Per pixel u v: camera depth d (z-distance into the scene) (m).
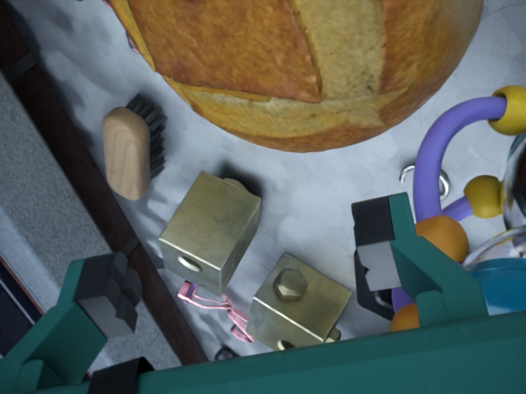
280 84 0.265
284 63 0.256
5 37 0.555
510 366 0.114
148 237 0.660
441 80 0.276
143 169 0.516
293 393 0.123
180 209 0.480
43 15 0.504
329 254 0.511
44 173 0.548
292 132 0.297
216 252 0.467
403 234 0.155
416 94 0.274
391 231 0.156
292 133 0.297
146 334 0.670
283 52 0.252
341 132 0.290
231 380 0.129
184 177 0.550
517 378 0.113
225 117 0.316
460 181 0.390
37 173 0.543
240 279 0.616
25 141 0.530
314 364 0.126
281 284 0.513
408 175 0.409
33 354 0.162
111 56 0.493
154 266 0.733
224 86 0.279
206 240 0.471
